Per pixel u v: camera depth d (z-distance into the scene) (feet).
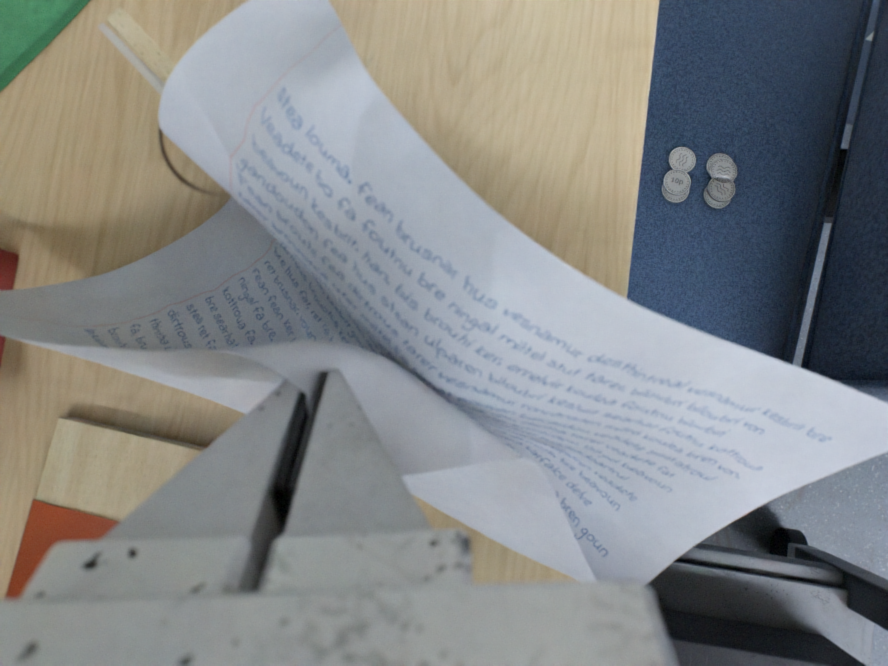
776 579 2.371
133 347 0.797
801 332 3.206
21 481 0.852
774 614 2.354
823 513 3.080
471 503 0.649
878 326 1.373
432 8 0.928
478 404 0.570
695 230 1.750
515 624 0.217
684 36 1.835
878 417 0.521
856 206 1.567
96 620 0.220
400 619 0.219
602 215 0.876
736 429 0.565
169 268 0.877
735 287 1.738
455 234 0.435
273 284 0.860
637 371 0.492
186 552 0.288
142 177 0.907
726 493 0.659
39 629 0.218
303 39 0.467
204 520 0.315
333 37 0.450
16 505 0.848
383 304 0.517
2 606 0.225
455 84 0.910
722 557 2.423
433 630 0.216
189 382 0.615
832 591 2.358
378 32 0.926
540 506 0.580
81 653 0.210
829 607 2.351
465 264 0.447
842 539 3.060
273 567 0.281
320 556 0.285
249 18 0.493
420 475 0.660
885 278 1.393
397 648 0.210
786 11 1.823
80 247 0.896
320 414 0.388
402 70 0.916
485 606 0.223
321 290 0.807
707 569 2.385
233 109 0.490
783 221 1.756
